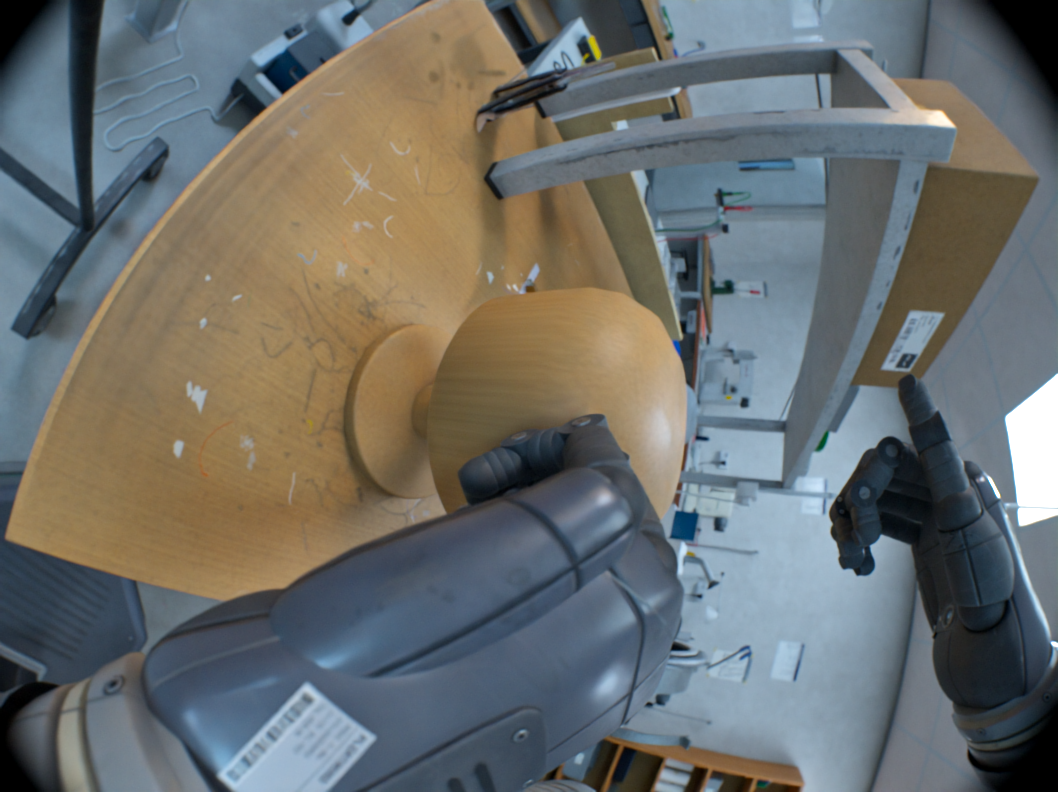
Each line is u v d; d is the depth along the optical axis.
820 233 2.763
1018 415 0.888
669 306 1.009
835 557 2.084
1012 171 0.133
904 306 0.325
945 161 0.162
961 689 0.069
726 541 2.572
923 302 0.303
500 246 0.423
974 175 0.158
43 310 0.362
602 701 0.059
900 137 0.172
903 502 0.137
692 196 3.341
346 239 0.258
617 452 0.081
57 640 0.303
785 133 0.226
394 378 0.290
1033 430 0.779
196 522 0.175
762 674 1.974
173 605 0.673
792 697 1.779
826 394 0.558
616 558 0.062
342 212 0.251
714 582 1.034
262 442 0.216
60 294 0.446
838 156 0.219
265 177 0.194
